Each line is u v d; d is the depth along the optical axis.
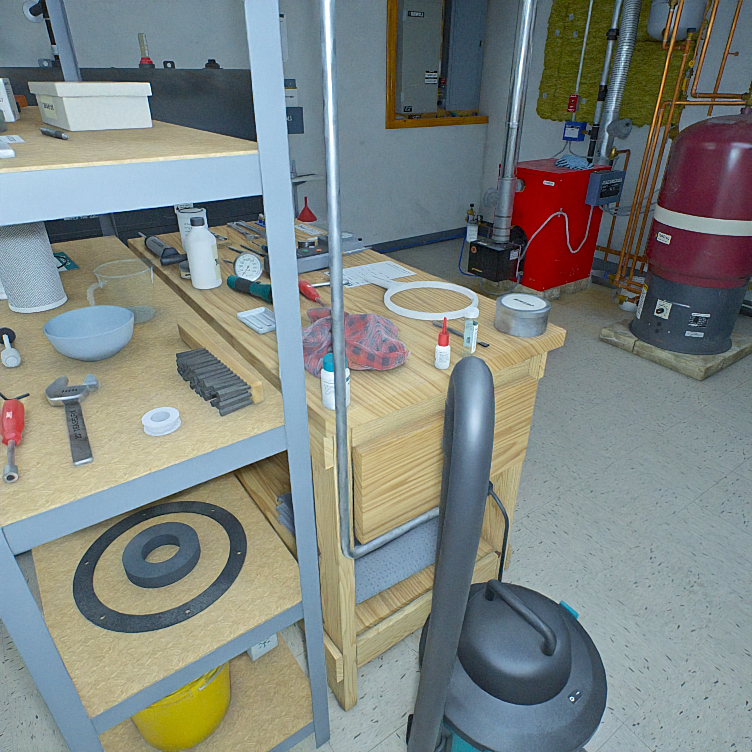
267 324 1.152
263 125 0.604
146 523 1.162
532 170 3.403
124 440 0.759
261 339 1.098
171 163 0.567
